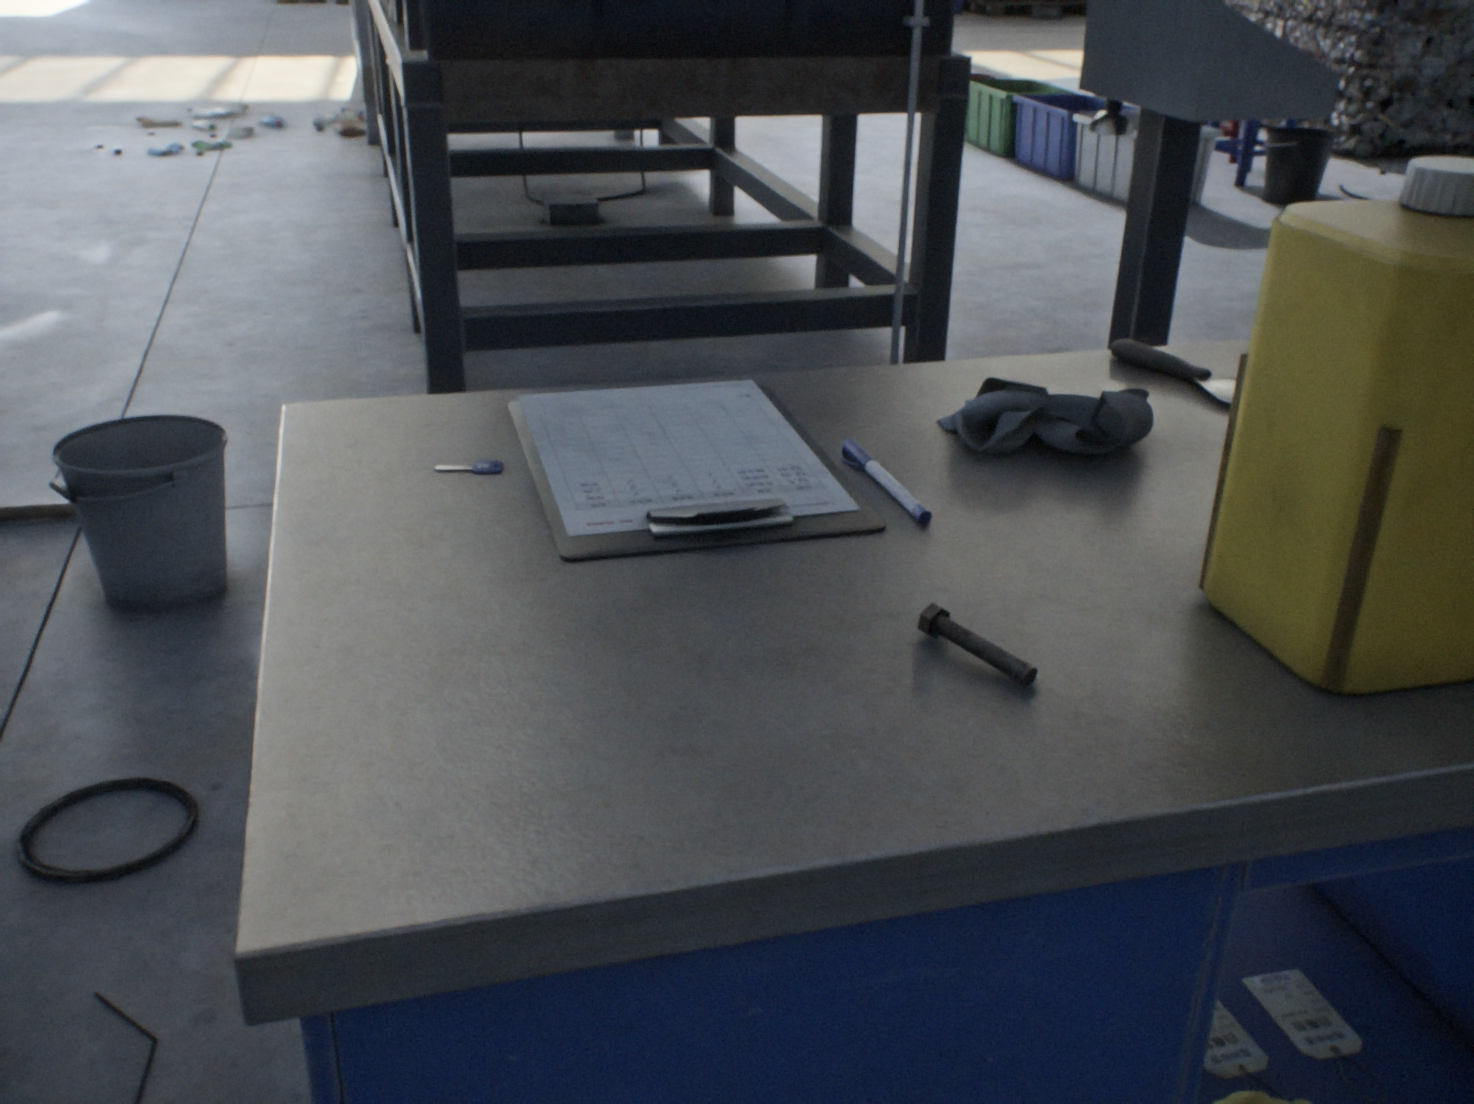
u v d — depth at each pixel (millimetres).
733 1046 705
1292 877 757
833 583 903
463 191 6249
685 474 1056
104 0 14587
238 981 589
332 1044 640
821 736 740
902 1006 723
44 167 6510
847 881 652
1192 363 1339
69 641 2536
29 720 2300
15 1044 1670
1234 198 6402
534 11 3219
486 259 4247
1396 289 698
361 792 687
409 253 4046
